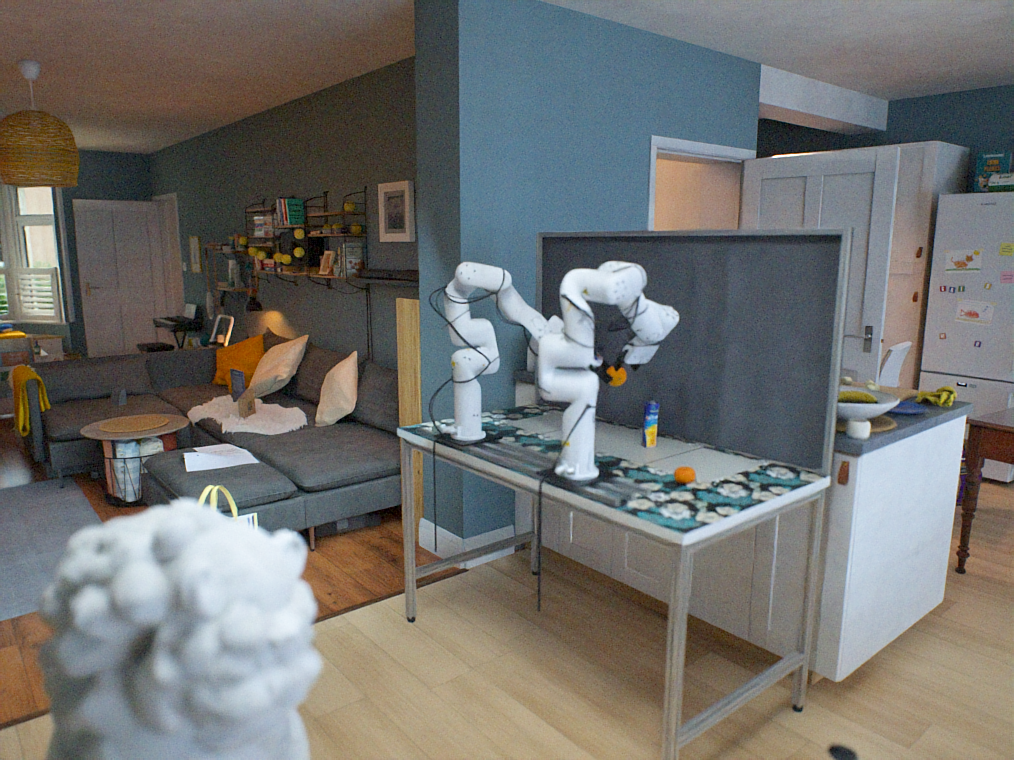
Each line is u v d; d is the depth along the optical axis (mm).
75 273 8490
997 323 4524
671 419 2721
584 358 2072
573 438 2130
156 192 8721
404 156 4430
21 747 2204
